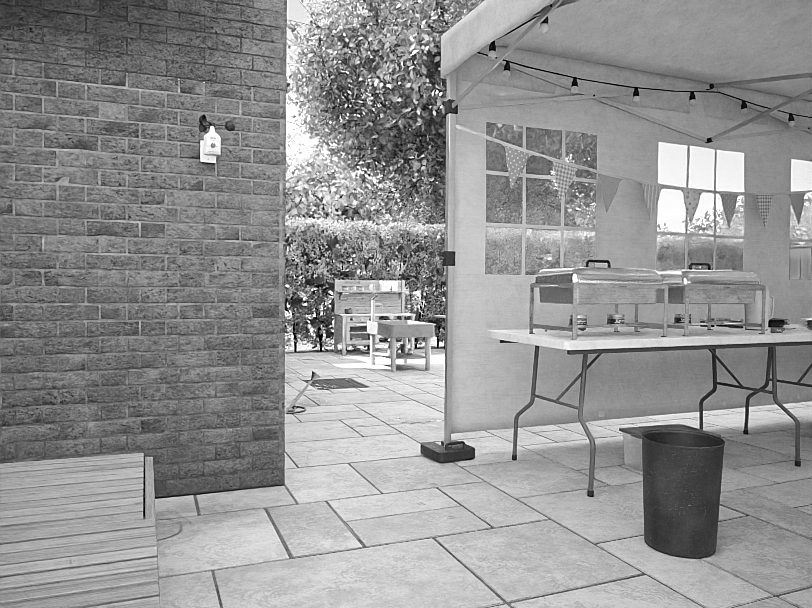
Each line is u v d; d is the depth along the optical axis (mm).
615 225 4218
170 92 2941
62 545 1618
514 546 2452
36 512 1843
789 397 4872
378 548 2424
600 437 4249
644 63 4146
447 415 3716
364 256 10413
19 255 2730
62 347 2802
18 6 2704
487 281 3870
